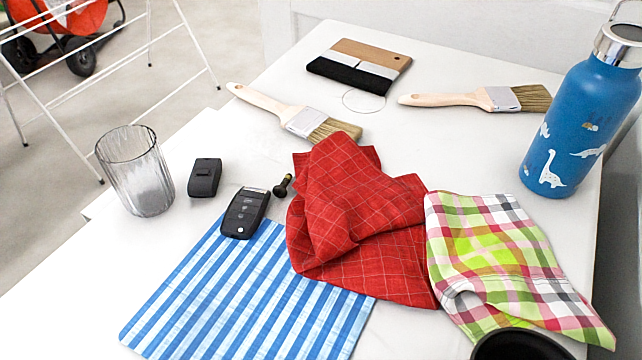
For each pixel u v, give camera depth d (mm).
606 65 404
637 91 411
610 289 604
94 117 2010
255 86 702
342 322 407
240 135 612
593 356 576
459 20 877
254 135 612
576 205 517
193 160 575
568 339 398
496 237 471
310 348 390
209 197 527
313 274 438
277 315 412
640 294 515
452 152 585
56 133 1926
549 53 829
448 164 568
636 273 545
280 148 592
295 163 564
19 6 2029
